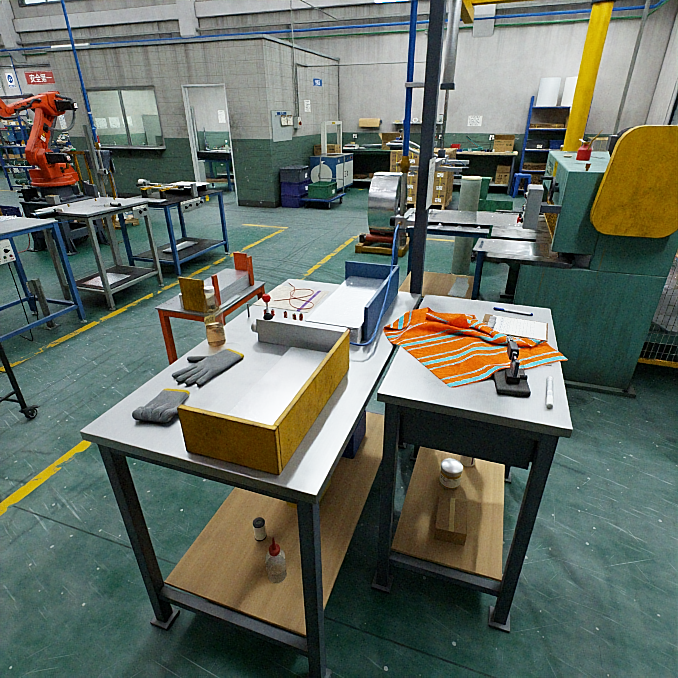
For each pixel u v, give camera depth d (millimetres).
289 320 1508
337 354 1255
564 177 2470
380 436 2122
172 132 8367
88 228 3635
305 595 1147
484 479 1869
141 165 8914
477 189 4356
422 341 1489
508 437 1219
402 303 1876
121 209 3885
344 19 9612
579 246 2475
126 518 1280
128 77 8172
